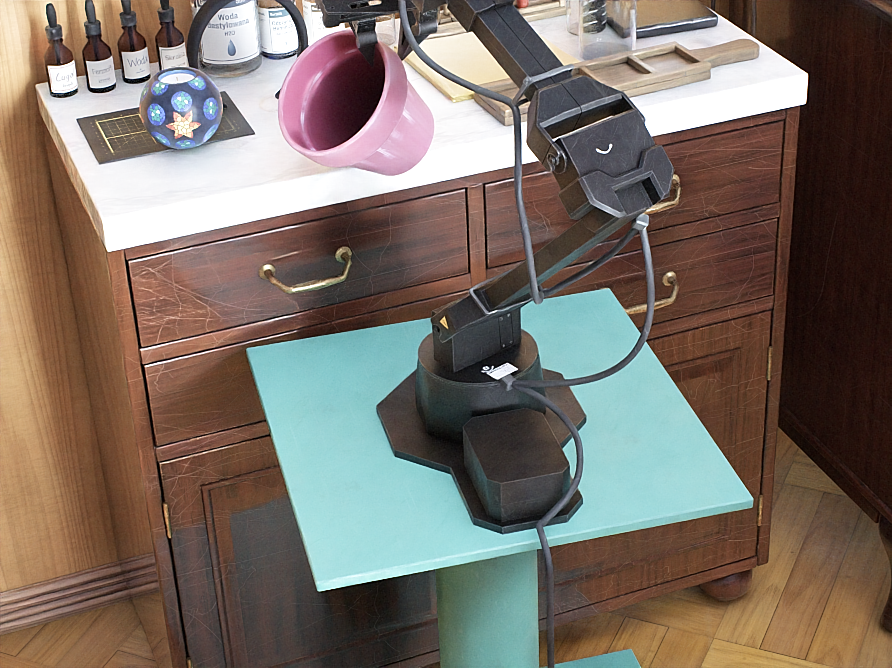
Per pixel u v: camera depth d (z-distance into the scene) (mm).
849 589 2538
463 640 1930
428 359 1783
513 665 1948
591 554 2345
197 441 2030
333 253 1977
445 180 1986
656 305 2133
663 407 1837
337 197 1929
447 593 1912
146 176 1921
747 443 2358
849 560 2594
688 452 1767
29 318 2331
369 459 1779
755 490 2406
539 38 1561
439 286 2052
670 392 1861
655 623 2493
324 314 2011
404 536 1669
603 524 1672
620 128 1513
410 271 2027
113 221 1844
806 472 2785
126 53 2121
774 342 2287
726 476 1730
